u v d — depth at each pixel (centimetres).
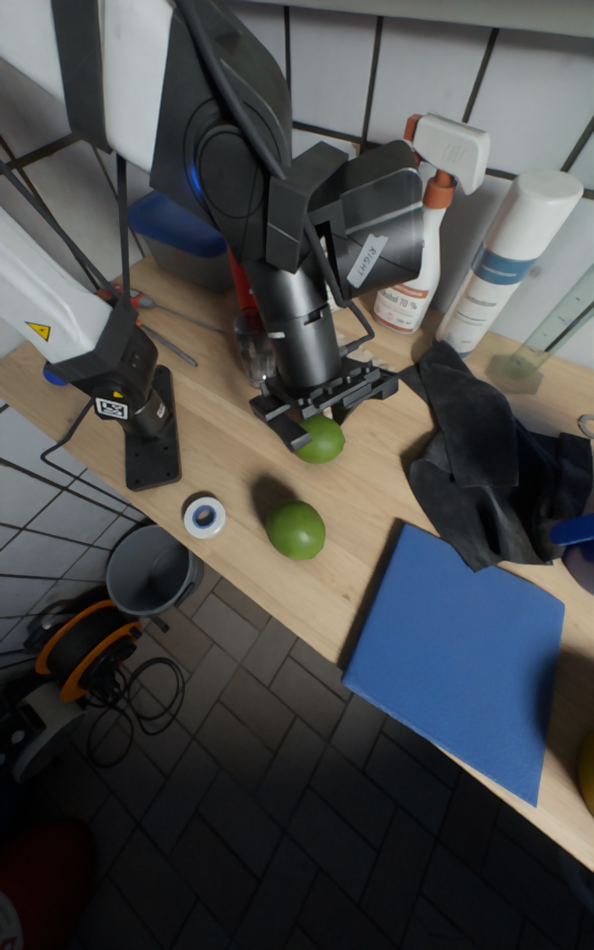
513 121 31.1
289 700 98.4
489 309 36.7
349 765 91.0
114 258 56.5
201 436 40.6
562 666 28.3
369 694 26.9
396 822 85.5
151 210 49.8
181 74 11.5
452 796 87.5
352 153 41.0
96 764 92.6
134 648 95.7
